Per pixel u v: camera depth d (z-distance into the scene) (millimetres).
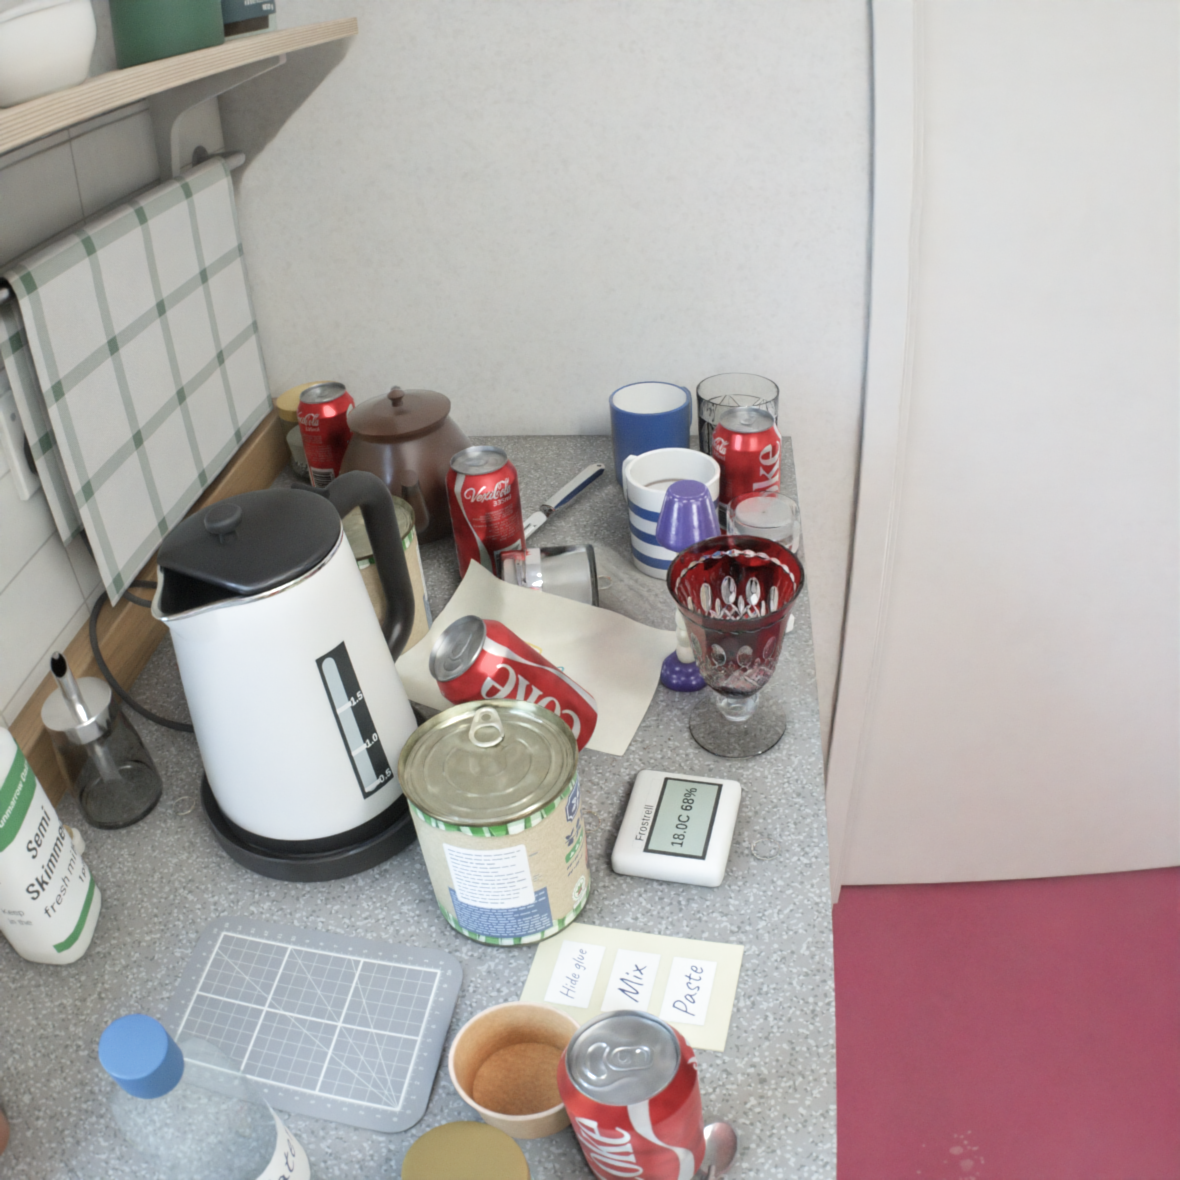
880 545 1170
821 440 1120
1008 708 1380
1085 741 1401
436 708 768
